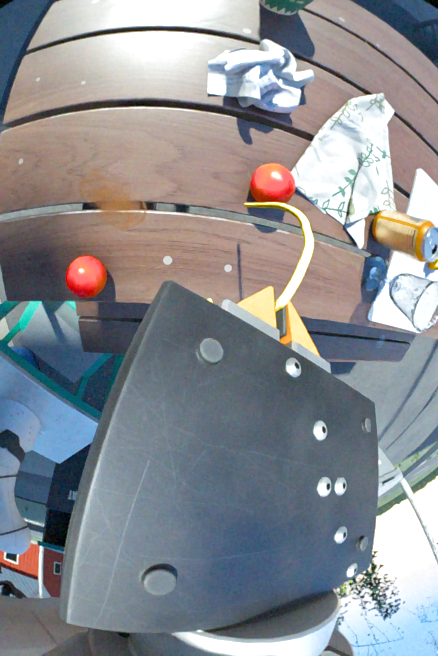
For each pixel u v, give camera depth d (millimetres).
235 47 112
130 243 268
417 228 203
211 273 313
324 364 98
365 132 185
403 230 226
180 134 195
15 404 441
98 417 551
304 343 100
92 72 107
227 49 115
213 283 322
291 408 58
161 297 51
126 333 666
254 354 59
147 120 175
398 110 156
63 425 523
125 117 166
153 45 97
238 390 51
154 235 268
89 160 191
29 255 240
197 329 52
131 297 313
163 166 217
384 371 1743
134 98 152
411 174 232
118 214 243
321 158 225
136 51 100
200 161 220
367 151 203
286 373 63
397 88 123
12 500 301
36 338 722
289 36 92
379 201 266
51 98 114
